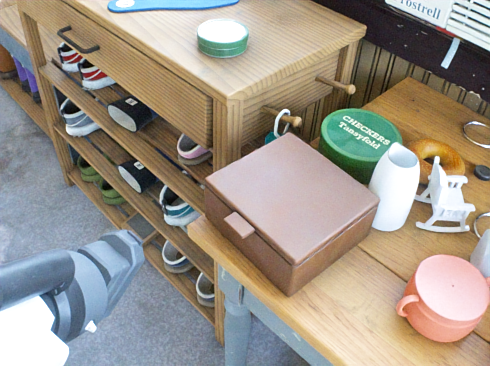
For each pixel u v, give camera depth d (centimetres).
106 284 49.5
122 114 118.3
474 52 80.2
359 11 94.8
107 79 126.8
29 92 200.4
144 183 126.8
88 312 44.4
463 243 64.6
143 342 128.4
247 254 60.3
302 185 60.4
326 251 56.5
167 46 78.5
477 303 51.2
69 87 127.1
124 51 85.7
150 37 80.5
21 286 34.8
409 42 89.9
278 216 56.5
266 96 81.9
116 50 87.9
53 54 144.9
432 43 86.4
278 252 54.3
